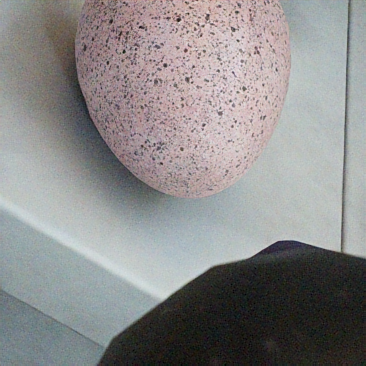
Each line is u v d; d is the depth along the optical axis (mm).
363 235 337
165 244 276
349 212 341
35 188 259
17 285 268
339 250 324
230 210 302
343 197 347
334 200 340
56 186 264
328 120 369
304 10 411
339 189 346
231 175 258
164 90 248
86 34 265
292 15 402
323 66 392
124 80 252
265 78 256
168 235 279
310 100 370
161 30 250
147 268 266
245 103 252
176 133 248
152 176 257
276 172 329
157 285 264
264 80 256
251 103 253
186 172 252
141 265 265
